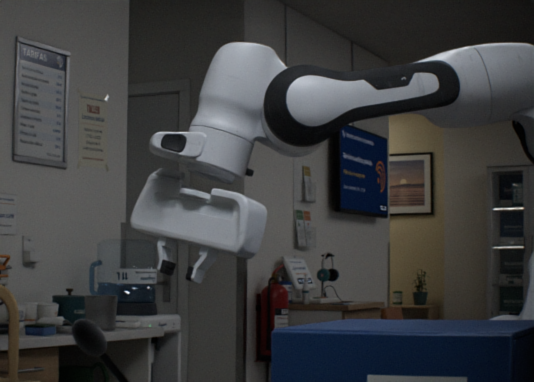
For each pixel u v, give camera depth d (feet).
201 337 18.399
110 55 14.690
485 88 4.521
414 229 29.880
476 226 28.989
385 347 3.286
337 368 3.358
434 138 29.800
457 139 29.462
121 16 14.971
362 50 23.927
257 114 4.597
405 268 29.914
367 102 4.321
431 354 3.210
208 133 4.528
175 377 13.624
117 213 14.714
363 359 3.318
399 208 30.095
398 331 3.305
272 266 19.153
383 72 4.361
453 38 22.621
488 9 19.906
